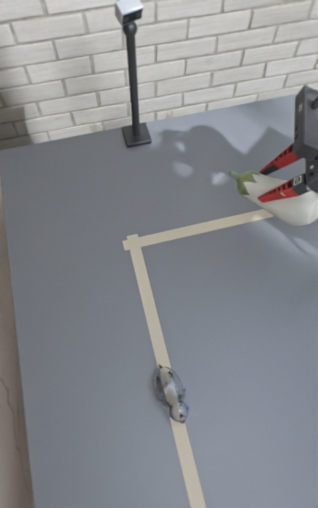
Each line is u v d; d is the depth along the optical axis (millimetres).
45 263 807
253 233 841
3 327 907
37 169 910
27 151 933
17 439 836
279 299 777
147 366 719
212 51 1444
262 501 629
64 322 754
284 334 747
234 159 927
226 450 660
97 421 678
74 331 746
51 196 878
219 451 660
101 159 924
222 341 740
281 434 672
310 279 796
